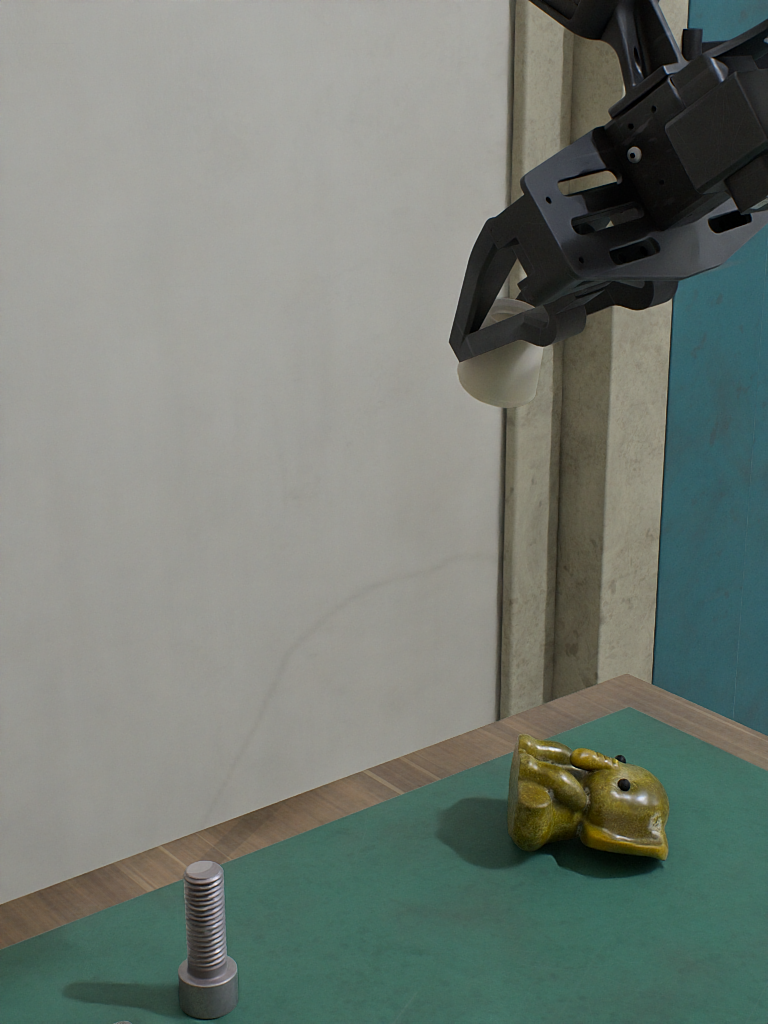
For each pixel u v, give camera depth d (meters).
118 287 1.014
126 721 1.101
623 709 0.700
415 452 1.200
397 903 0.559
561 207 0.595
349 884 0.570
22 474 1.006
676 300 1.241
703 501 1.322
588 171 0.614
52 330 0.993
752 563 1.399
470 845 0.595
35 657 1.044
